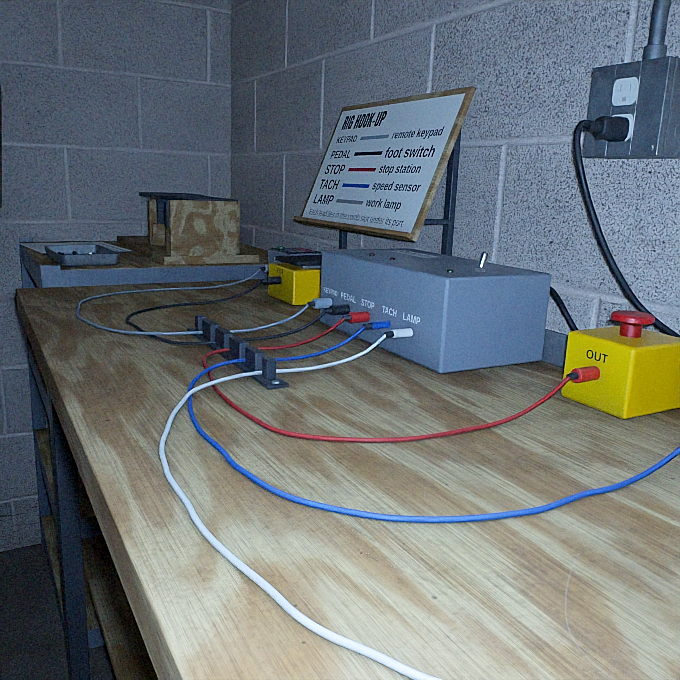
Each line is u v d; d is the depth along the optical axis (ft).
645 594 1.146
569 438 1.861
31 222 5.927
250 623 1.033
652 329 2.648
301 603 1.087
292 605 1.081
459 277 2.394
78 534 4.177
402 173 3.696
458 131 3.424
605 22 2.722
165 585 1.120
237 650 0.972
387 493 1.487
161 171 6.369
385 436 1.824
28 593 5.813
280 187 5.671
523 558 1.245
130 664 3.656
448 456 1.705
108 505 1.390
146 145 6.251
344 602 1.094
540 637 1.026
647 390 2.045
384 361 2.597
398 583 1.152
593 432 1.914
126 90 6.058
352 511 1.376
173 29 6.134
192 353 2.605
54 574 5.552
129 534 1.275
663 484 1.587
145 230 6.421
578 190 2.914
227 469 1.578
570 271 2.991
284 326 3.152
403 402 2.115
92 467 1.566
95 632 4.919
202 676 0.918
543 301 2.616
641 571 1.216
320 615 1.059
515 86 3.193
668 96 2.315
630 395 2.009
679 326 2.545
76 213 6.085
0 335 6.004
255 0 5.822
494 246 3.418
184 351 2.631
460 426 1.922
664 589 1.163
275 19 5.485
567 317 2.787
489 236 3.438
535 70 3.074
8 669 4.913
